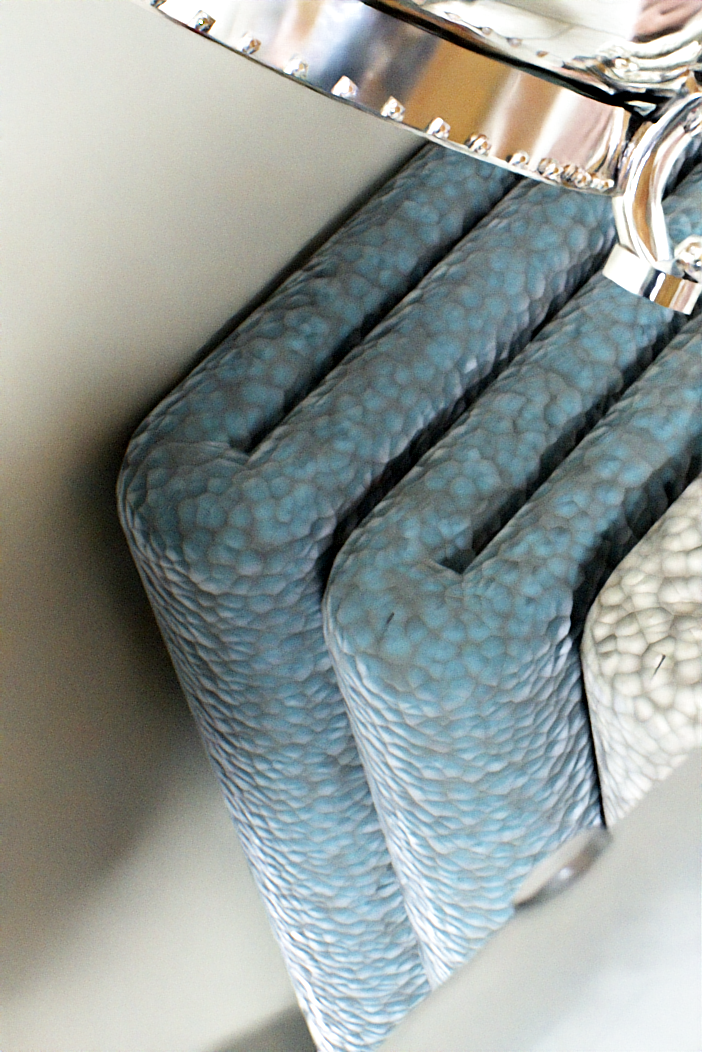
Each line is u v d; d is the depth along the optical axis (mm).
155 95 277
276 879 327
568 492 280
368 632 271
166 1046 349
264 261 303
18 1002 317
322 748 305
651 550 271
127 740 316
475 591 273
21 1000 318
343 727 304
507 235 303
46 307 275
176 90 279
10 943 311
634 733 262
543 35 211
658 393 288
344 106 304
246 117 290
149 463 285
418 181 310
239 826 323
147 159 279
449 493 282
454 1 206
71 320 279
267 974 363
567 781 289
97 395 287
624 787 272
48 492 286
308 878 323
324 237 311
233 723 302
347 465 285
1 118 259
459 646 269
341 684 281
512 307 300
